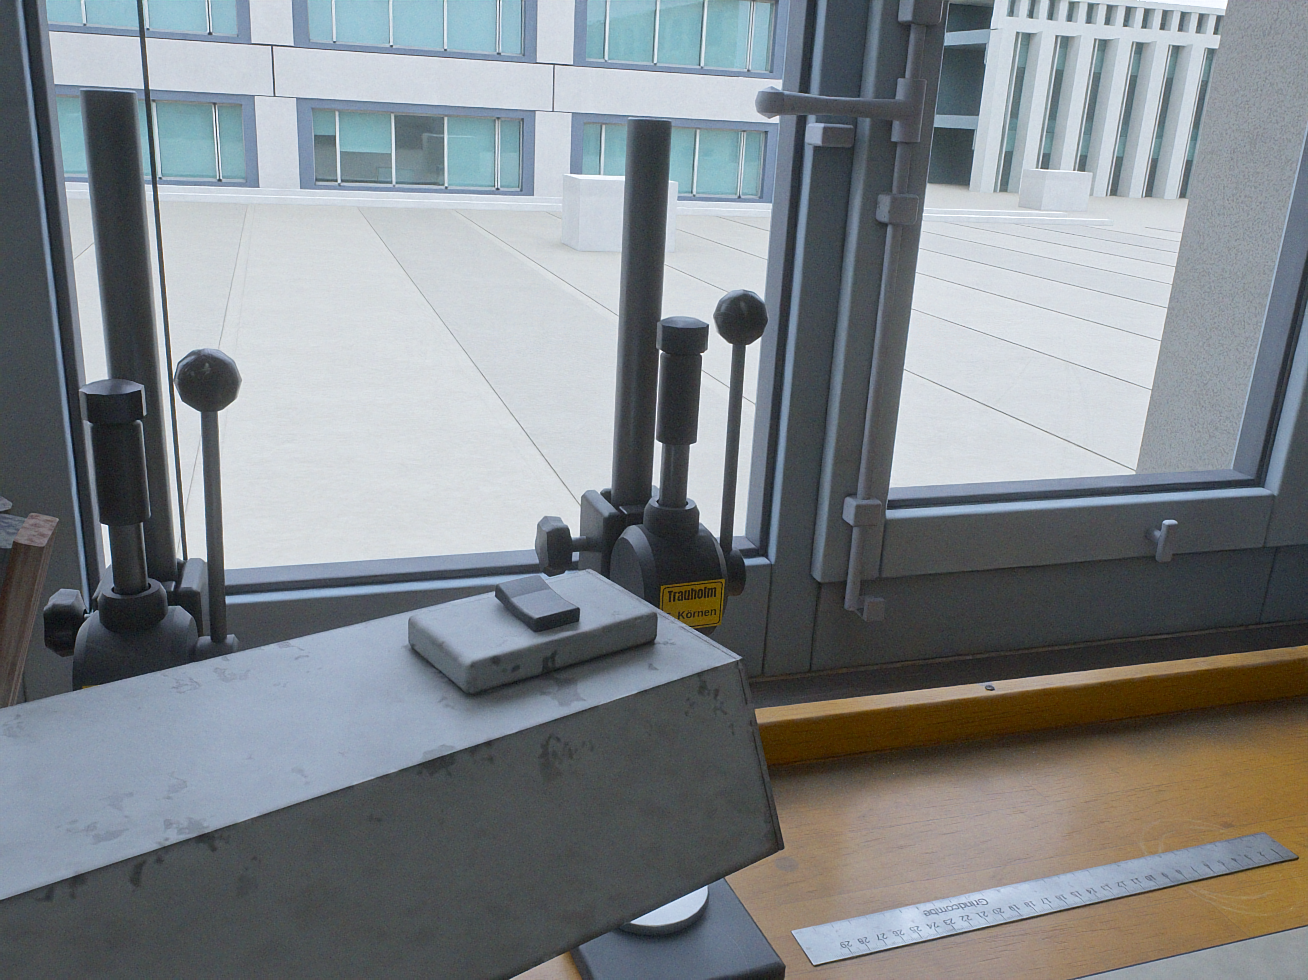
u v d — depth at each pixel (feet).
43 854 0.743
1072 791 2.318
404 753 0.880
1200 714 2.656
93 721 0.901
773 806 1.059
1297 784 2.389
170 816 0.789
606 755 0.964
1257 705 2.716
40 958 0.708
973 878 2.032
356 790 0.837
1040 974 1.809
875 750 2.418
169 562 1.601
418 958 0.844
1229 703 2.704
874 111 2.651
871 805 2.232
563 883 0.922
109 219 1.433
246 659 1.012
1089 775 2.379
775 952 1.762
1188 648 3.619
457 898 0.869
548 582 1.131
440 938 0.856
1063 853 2.116
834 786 2.289
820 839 2.118
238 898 0.779
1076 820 2.220
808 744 2.357
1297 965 1.802
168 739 0.882
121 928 0.736
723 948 1.752
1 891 0.708
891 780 2.321
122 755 0.857
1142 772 2.401
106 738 0.878
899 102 2.683
